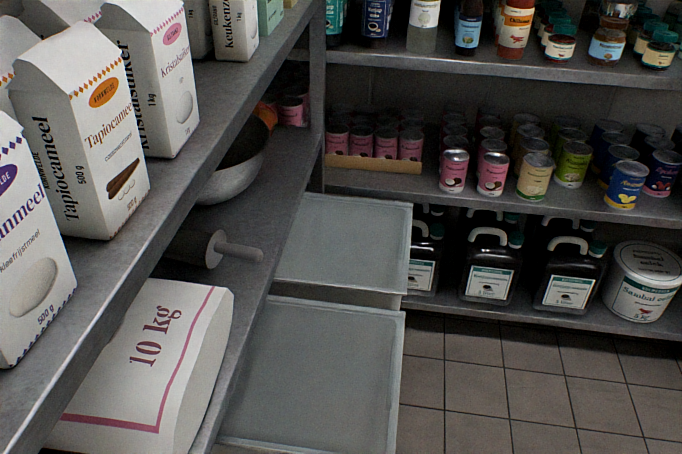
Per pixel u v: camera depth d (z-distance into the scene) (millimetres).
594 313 1852
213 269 1026
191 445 744
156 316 758
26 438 355
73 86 420
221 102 741
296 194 1231
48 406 376
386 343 1133
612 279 1824
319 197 1405
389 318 1091
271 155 1365
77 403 664
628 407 1747
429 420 1694
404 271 1201
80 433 663
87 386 672
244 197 1216
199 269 1025
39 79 408
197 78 804
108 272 469
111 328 451
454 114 1787
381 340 1131
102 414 659
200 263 996
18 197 365
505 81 1846
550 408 1738
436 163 1747
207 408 790
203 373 753
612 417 1717
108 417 658
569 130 1708
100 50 462
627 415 1724
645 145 1658
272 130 1465
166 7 574
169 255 1011
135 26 528
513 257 1742
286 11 1077
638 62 1386
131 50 542
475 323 2019
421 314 2051
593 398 1771
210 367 784
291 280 1159
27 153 370
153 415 660
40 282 397
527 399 1763
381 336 1124
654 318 1817
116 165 487
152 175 593
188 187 583
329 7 1345
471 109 1922
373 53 1385
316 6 1190
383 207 1368
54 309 420
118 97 479
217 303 801
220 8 805
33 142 442
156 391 675
